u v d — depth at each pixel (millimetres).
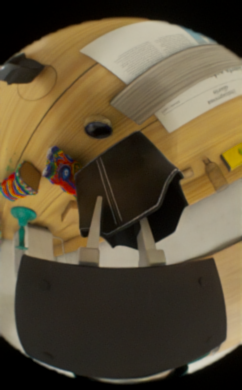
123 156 152
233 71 68
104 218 122
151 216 178
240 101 137
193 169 349
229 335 123
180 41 51
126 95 138
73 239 682
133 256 482
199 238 363
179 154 286
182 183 408
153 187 112
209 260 69
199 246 356
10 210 326
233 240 292
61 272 52
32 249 378
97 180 154
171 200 175
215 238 331
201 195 368
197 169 352
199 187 377
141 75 112
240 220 293
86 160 252
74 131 188
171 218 163
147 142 145
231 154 278
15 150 173
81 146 219
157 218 173
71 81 112
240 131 220
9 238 548
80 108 155
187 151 280
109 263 537
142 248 96
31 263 51
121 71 110
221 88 121
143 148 142
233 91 117
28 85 87
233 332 121
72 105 147
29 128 151
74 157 237
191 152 284
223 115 184
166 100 149
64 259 745
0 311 236
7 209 317
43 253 414
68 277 52
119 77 118
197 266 66
